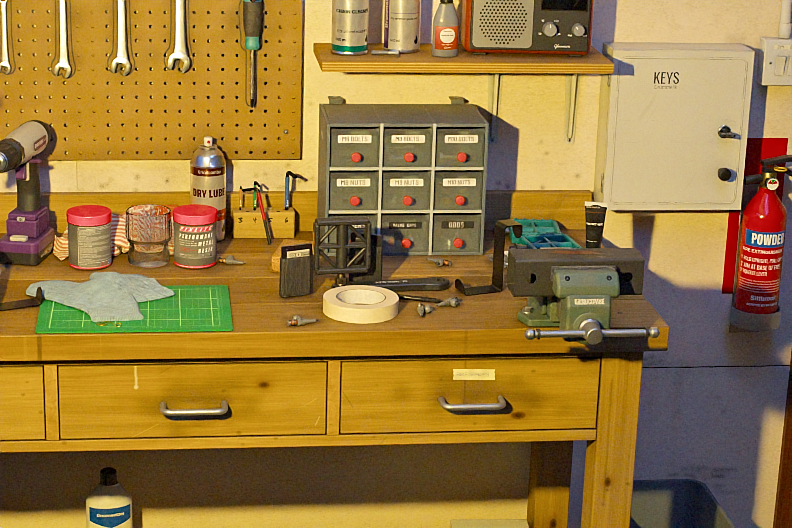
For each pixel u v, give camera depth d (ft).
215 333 8.950
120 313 9.079
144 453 11.137
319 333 9.017
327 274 9.923
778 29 10.786
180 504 11.271
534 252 8.915
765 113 10.969
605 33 10.691
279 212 10.531
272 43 10.375
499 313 9.368
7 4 10.118
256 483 11.292
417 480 11.425
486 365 9.302
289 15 10.338
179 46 10.240
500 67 10.050
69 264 9.911
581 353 9.348
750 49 10.616
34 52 10.219
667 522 11.454
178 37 10.227
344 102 10.621
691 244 11.169
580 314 8.710
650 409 11.477
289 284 9.489
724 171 10.666
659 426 11.523
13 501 11.126
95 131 10.401
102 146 10.433
